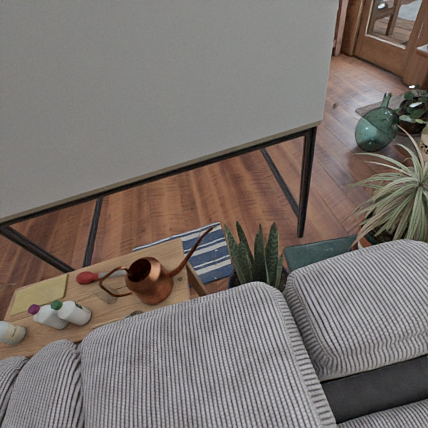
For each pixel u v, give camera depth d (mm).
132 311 858
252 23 692
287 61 784
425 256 523
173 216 2080
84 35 648
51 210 1101
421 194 936
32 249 1277
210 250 1765
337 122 2365
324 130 2335
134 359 507
